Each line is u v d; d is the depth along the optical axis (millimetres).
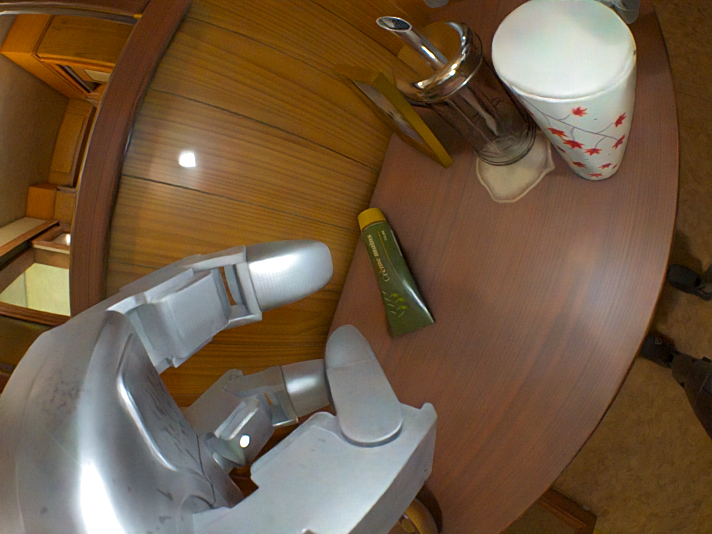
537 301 201
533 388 188
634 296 133
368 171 391
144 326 72
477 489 196
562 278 186
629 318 134
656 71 96
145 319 70
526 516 482
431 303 290
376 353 342
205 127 252
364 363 71
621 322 139
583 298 169
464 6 280
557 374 174
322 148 340
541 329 194
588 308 164
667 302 450
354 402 58
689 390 165
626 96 70
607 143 106
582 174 166
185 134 242
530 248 213
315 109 316
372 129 371
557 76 85
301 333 415
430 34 151
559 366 174
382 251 308
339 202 381
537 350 193
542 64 90
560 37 78
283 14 243
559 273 189
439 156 277
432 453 54
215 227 296
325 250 105
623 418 485
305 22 261
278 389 106
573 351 168
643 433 405
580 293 171
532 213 214
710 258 321
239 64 244
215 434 81
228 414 90
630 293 136
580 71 75
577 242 178
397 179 357
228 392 103
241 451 85
